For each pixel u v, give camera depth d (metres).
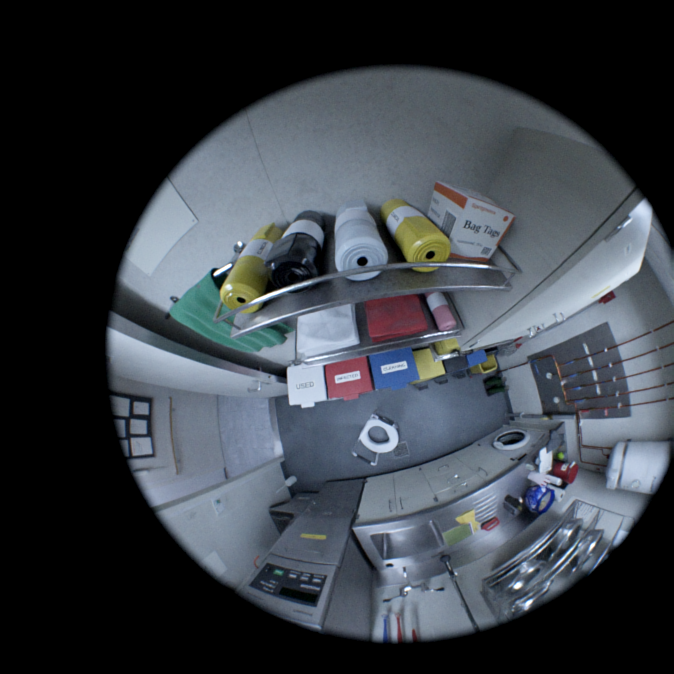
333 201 0.180
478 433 1.599
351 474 1.326
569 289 0.182
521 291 0.235
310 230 0.149
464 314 0.476
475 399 1.749
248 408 1.393
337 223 0.159
